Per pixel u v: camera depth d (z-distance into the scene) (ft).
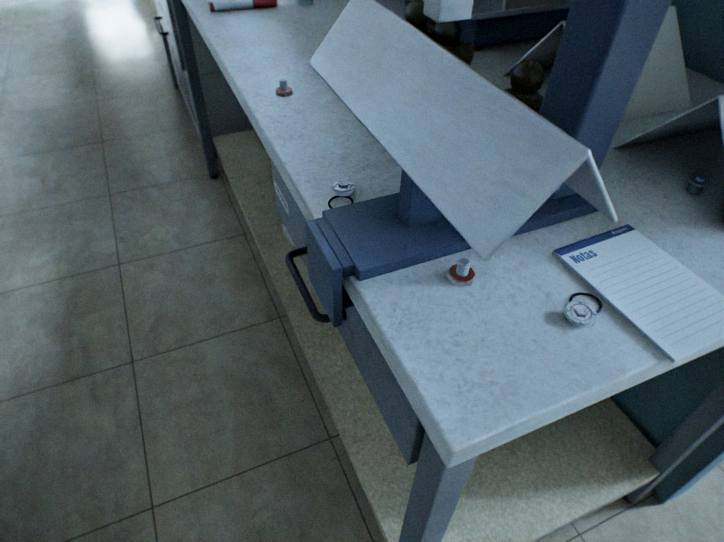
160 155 7.456
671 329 1.427
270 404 4.534
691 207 1.884
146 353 4.896
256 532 3.760
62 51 10.126
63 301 5.346
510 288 1.551
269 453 4.204
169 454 4.173
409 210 1.615
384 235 1.641
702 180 1.937
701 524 3.892
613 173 2.038
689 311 1.479
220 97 6.751
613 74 1.498
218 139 6.695
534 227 1.743
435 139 1.240
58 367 4.752
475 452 1.231
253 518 3.831
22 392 4.550
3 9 11.800
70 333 5.044
